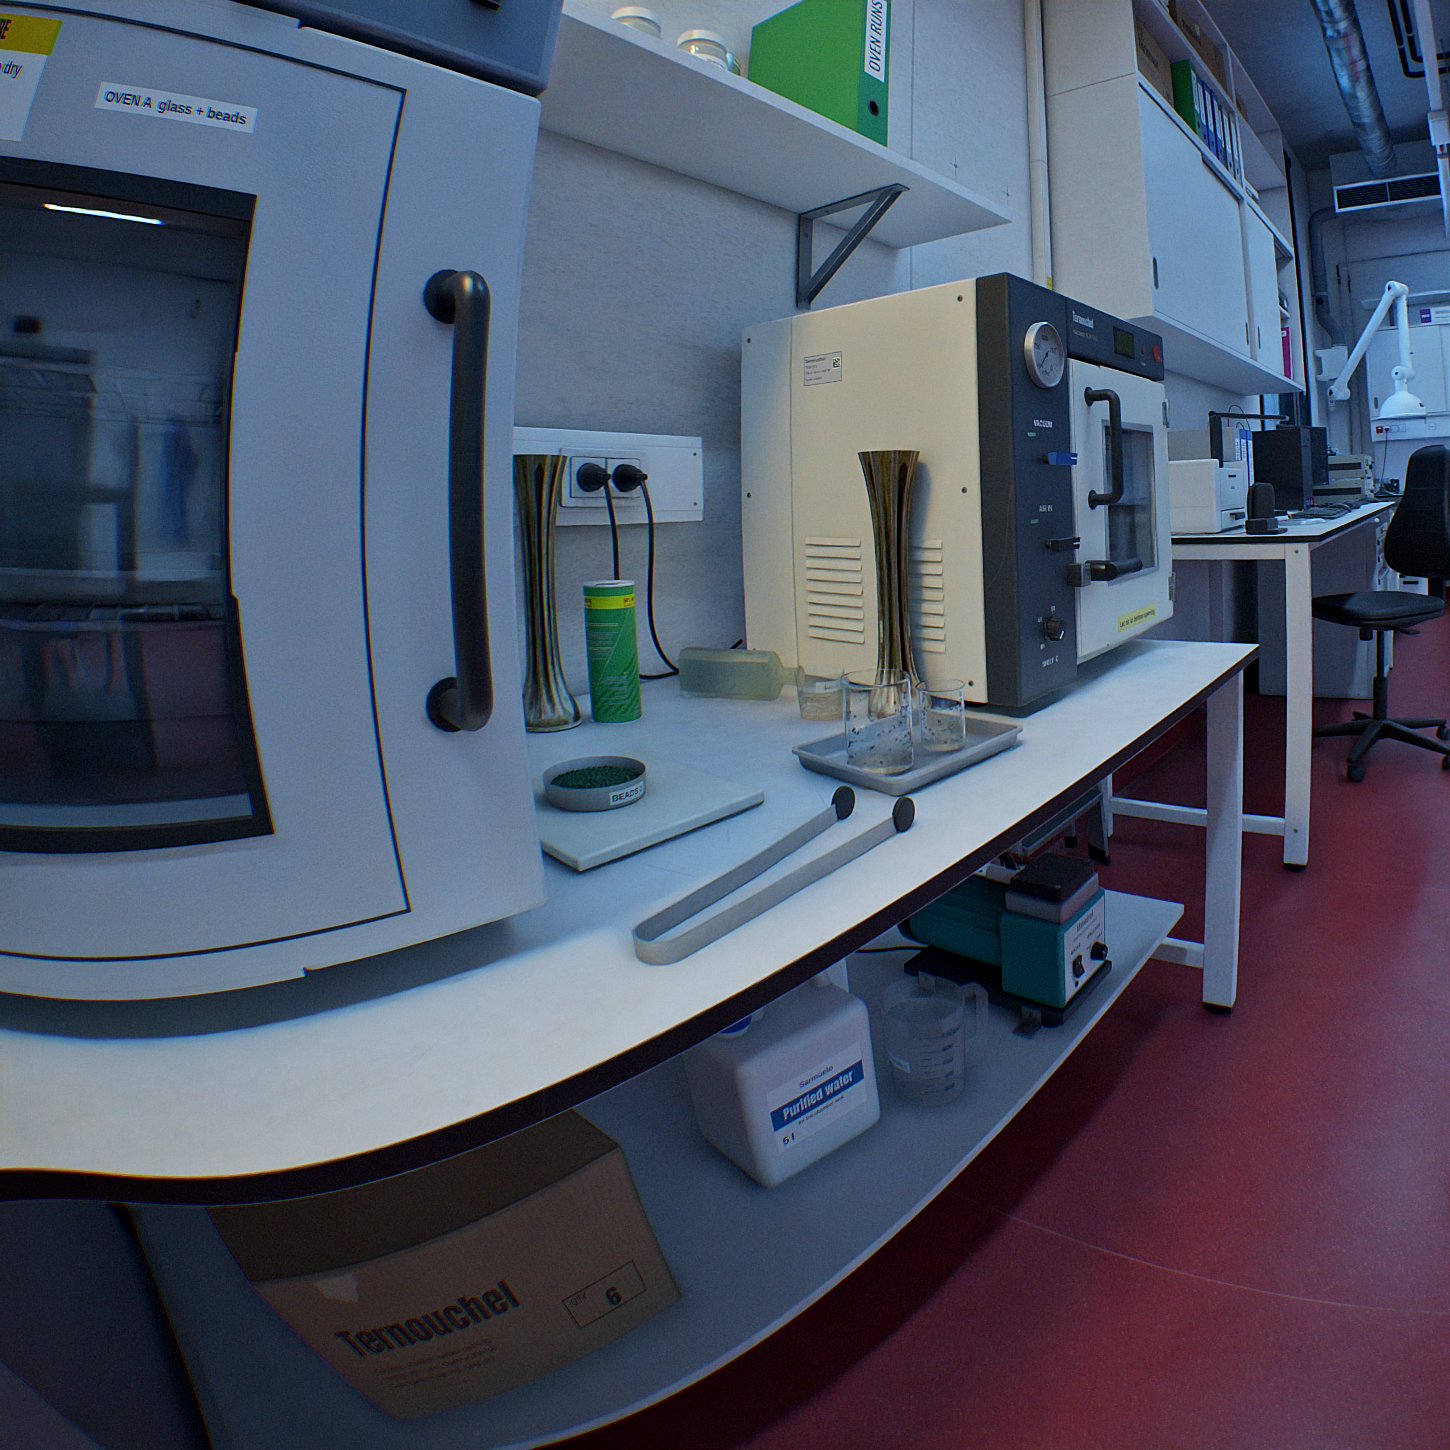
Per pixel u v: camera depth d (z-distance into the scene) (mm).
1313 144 6195
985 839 603
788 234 1463
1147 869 1950
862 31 1215
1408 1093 969
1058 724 931
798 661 1144
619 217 1141
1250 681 3951
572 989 351
